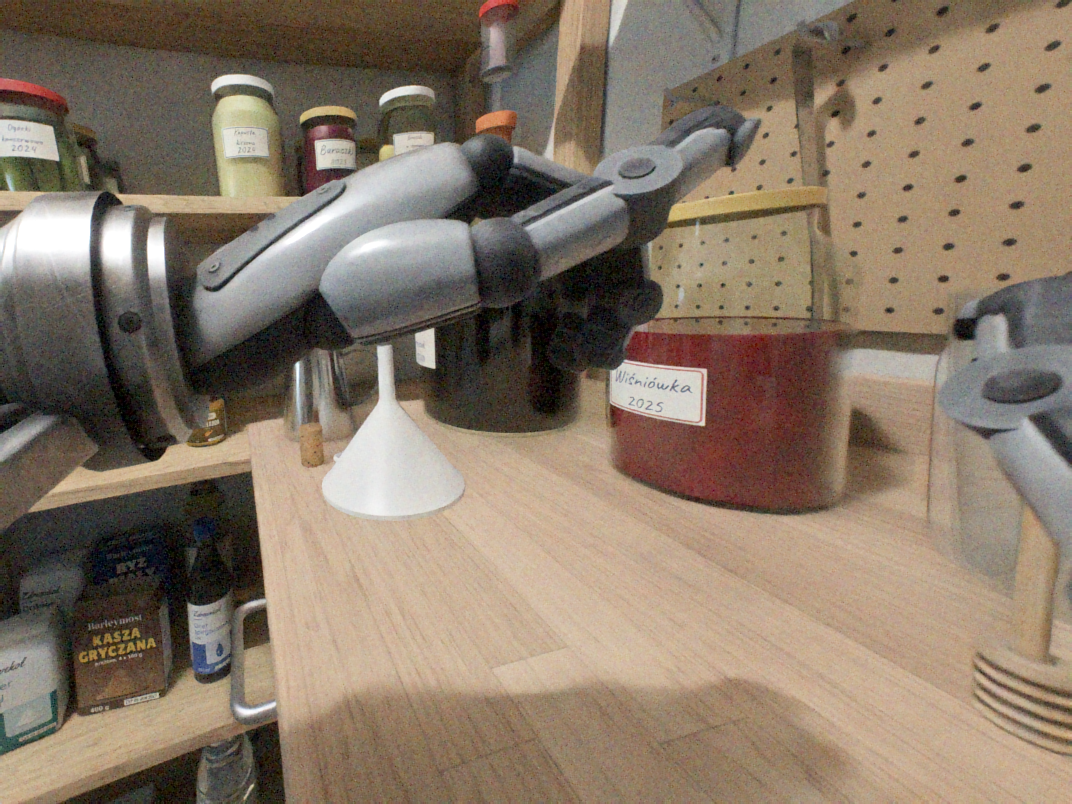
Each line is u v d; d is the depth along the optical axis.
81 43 0.807
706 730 0.182
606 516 0.325
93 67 0.814
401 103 0.699
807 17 0.474
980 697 0.191
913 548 0.289
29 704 0.639
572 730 0.181
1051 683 0.177
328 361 0.497
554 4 0.710
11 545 0.872
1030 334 0.074
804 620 0.234
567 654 0.213
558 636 0.223
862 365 0.453
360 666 0.211
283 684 0.205
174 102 0.851
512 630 0.227
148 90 0.839
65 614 0.775
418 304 0.092
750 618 0.234
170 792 0.935
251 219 0.616
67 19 0.745
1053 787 0.170
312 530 0.323
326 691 0.200
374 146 0.898
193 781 0.948
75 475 0.593
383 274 0.091
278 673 0.211
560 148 0.704
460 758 0.173
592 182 0.092
